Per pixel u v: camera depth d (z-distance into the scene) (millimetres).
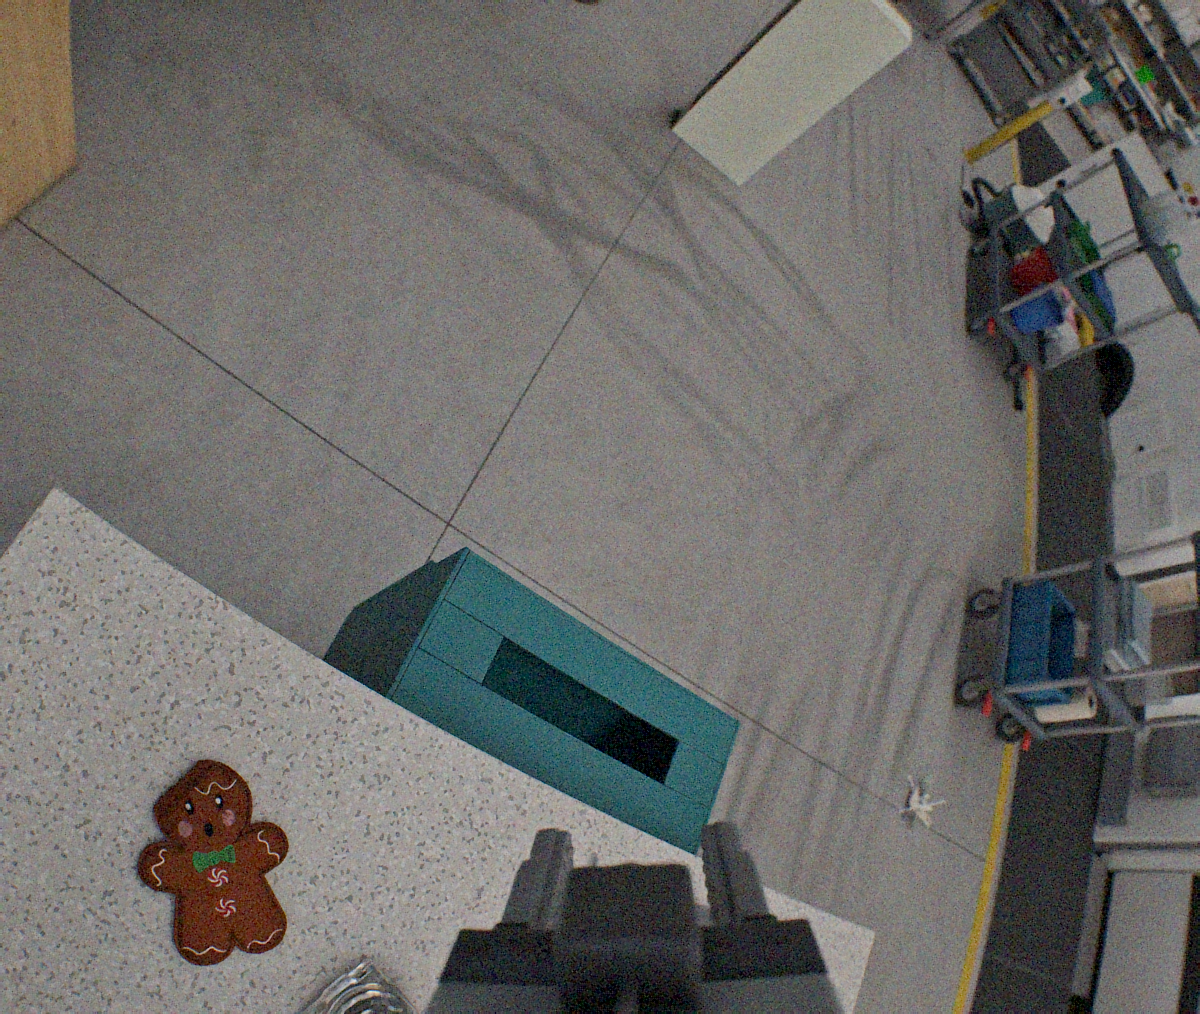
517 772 394
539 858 185
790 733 1740
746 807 1607
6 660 272
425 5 1769
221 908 289
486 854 370
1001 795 2205
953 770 2080
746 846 1577
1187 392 3429
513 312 1633
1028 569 2697
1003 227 3236
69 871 261
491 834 375
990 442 2783
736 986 113
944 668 2178
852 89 1839
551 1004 112
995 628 2426
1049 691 1987
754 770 1648
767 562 1851
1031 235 3174
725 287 2073
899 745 1960
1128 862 2537
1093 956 2377
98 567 306
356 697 358
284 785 326
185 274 1244
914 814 1926
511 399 1566
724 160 2211
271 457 1255
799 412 2095
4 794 256
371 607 684
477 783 379
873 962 1696
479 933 138
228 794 306
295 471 1273
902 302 2677
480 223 1654
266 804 319
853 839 1767
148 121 1265
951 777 2066
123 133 1230
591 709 595
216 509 1178
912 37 4077
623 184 1967
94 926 260
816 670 1847
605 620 1542
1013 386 3101
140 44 1288
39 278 1087
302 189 1424
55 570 294
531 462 1550
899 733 1973
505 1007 112
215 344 1246
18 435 1017
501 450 1519
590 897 122
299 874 317
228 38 1412
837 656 1906
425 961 335
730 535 1805
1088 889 2447
